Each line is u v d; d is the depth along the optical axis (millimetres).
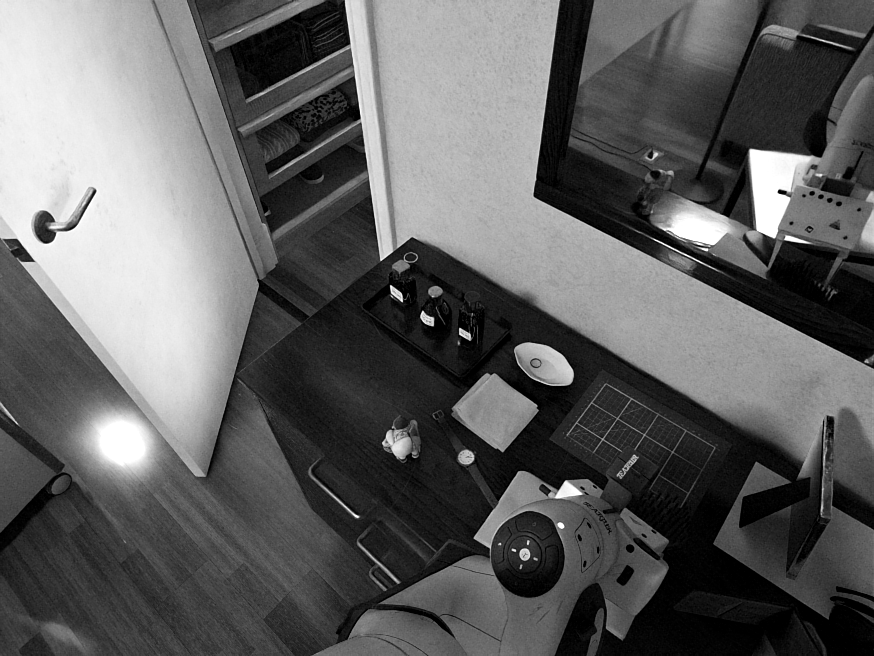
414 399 1036
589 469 949
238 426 1988
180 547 1743
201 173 1826
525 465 955
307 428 1005
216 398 1946
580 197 906
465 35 886
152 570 1704
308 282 2386
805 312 760
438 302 1077
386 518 1017
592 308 1074
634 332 1038
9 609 1648
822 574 843
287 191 2609
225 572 1697
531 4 781
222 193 1992
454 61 932
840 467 913
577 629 518
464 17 866
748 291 796
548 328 1126
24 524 1796
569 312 1125
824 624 804
